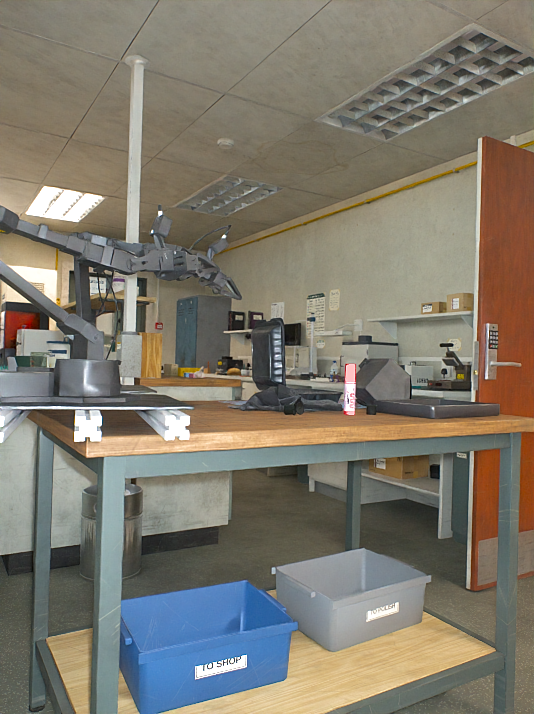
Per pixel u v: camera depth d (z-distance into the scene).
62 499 2.660
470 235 3.904
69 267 6.758
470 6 2.346
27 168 4.519
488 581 2.547
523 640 2.077
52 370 1.637
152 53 2.775
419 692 1.404
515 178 2.622
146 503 2.870
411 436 1.317
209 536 3.058
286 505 3.966
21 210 5.824
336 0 2.334
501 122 3.430
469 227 3.913
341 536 3.281
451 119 3.411
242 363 6.491
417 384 3.942
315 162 4.198
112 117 3.521
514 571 1.581
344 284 5.087
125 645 1.365
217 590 1.620
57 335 3.740
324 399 1.830
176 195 5.136
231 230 6.429
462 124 3.475
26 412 1.210
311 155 4.061
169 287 7.428
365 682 1.413
